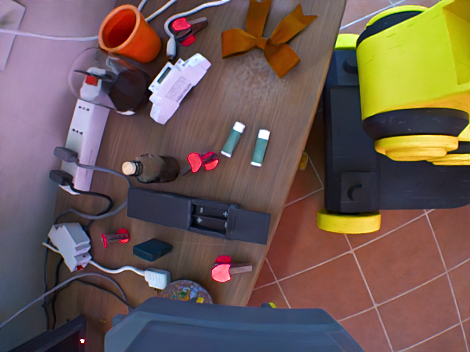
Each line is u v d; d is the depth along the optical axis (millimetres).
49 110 435
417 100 224
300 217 877
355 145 652
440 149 252
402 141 259
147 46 349
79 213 422
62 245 397
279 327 96
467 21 189
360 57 298
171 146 379
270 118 341
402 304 775
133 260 400
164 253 357
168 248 367
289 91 334
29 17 320
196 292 319
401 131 257
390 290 790
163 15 387
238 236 327
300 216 877
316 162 864
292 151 334
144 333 80
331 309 844
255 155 332
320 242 858
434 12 189
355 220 644
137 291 399
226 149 342
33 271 488
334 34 317
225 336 87
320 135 859
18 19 298
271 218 341
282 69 317
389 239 796
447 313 725
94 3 430
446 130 234
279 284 895
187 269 373
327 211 781
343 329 97
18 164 401
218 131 360
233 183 354
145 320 93
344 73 637
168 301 112
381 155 653
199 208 360
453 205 595
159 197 358
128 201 372
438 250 746
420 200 623
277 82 338
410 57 226
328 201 681
